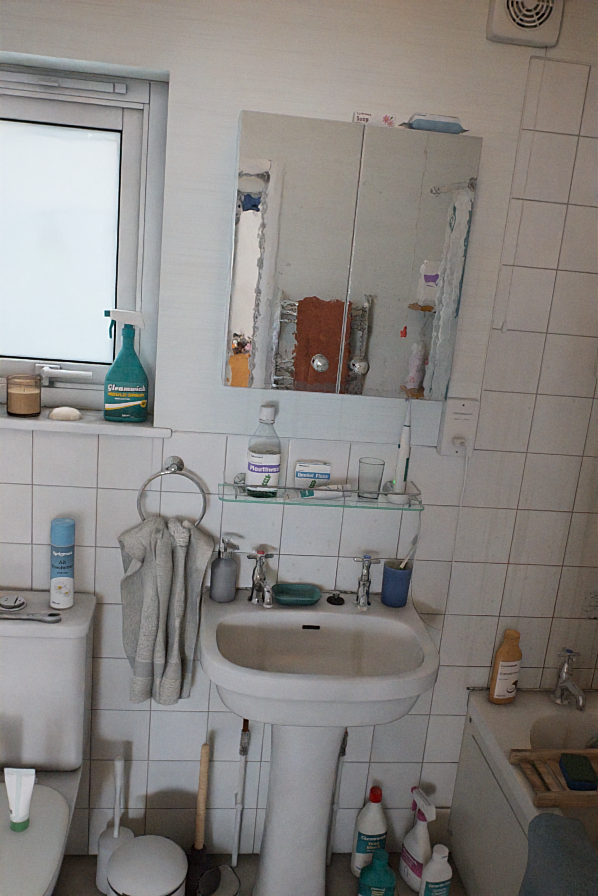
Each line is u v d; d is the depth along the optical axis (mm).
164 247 1800
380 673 1935
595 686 2238
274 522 2002
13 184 1888
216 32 1697
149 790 2163
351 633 1963
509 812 1871
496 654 2106
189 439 1922
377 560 1976
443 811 2291
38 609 1864
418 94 1775
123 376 1888
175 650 1926
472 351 1944
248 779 2189
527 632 2168
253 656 1929
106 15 1665
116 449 1908
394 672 1920
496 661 2104
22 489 1908
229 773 2178
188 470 1942
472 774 2121
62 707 1861
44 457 1894
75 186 1905
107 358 2019
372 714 1703
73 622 1820
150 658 1927
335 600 1999
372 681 1654
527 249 1894
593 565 2136
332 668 1947
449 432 1955
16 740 1871
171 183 1766
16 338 1981
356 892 2151
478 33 1756
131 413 1913
